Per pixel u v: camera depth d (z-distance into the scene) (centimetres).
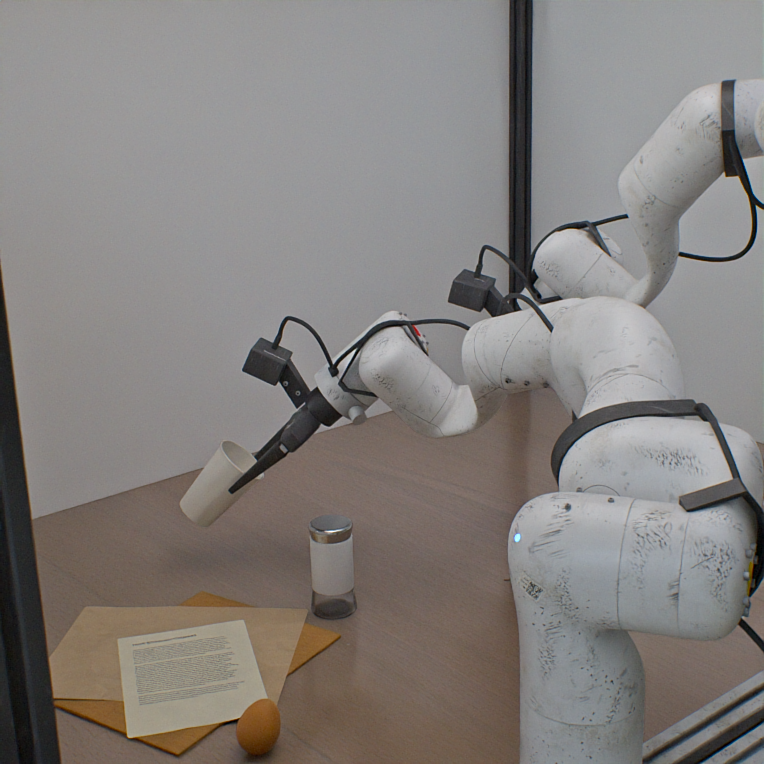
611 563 88.6
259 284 199.2
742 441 96.4
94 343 182.6
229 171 191.1
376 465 198.8
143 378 189.1
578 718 92.9
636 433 98.7
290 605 155.0
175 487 192.3
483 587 158.2
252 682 137.4
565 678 92.2
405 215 215.8
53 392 180.0
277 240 199.6
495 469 195.8
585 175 219.7
